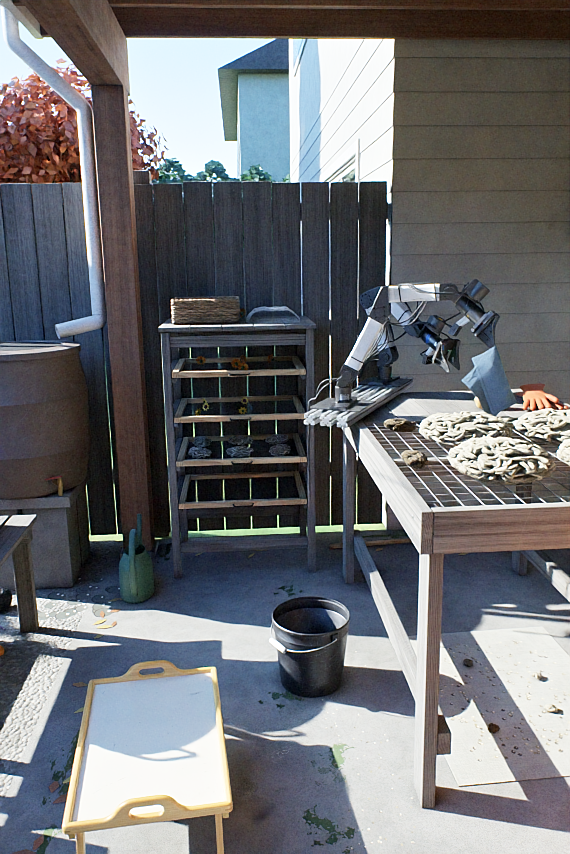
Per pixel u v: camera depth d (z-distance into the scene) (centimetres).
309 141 707.4
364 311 359.1
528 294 361.0
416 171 343.9
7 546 251.5
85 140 313.4
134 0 277.6
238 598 309.0
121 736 188.7
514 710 229.4
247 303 354.0
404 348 362.5
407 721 225.5
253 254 349.1
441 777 201.0
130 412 337.4
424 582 178.9
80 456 319.2
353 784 198.9
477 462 184.9
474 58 334.8
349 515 314.2
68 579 320.6
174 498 320.7
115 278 323.6
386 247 360.6
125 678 212.9
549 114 342.4
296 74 828.4
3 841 181.2
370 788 197.3
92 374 356.1
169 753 181.9
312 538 329.7
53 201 337.1
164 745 184.9
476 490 382.2
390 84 340.4
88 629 284.9
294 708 232.9
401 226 349.2
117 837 181.9
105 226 318.4
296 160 860.0
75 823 158.1
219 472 371.9
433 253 352.7
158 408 362.3
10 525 271.5
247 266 350.1
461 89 336.9
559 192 351.2
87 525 355.2
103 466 366.7
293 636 232.3
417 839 179.8
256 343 309.1
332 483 377.7
